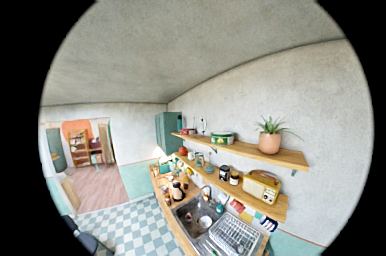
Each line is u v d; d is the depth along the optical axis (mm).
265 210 343
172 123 1323
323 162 259
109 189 1612
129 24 189
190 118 1216
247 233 508
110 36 200
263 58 451
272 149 356
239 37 329
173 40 345
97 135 2803
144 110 1668
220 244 414
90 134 2555
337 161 201
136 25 206
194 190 1143
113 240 557
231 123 720
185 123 1345
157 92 1158
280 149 426
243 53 451
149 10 162
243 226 541
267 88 475
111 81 587
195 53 469
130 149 1510
